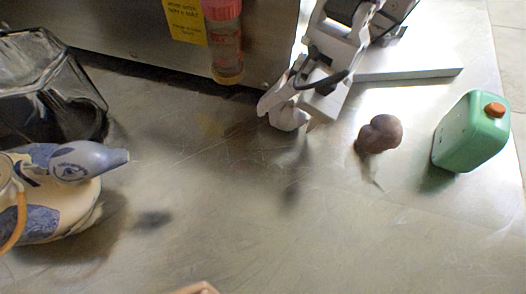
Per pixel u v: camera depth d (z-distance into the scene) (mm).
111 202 336
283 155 373
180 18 341
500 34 1606
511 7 1736
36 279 293
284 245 314
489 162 372
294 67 312
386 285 294
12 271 297
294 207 337
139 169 359
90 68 450
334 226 325
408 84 442
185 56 393
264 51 347
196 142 381
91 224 323
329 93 235
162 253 307
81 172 245
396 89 436
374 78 437
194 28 347
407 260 307
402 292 291
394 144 343
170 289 289
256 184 351
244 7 305
